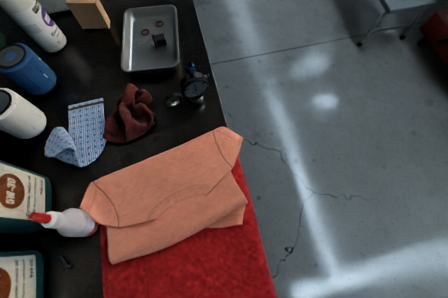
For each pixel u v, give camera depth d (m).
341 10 1.847
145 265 0.406
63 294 0.397
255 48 1.728
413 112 1.519
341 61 1.673
